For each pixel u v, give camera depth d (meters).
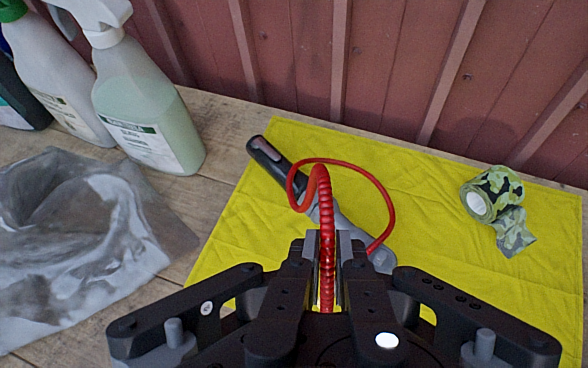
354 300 0.105
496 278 0.404
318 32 0.461
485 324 0.099
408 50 0.436
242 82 0.601
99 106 0.403
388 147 0.503
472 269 0.411
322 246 0.174
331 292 0.181
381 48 0.448
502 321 0.100
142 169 0.505
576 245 0.417
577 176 0.506
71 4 0.290
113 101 0.405
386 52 0.450
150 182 0.493
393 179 0.477
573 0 0.321
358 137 0.514
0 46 0.489
